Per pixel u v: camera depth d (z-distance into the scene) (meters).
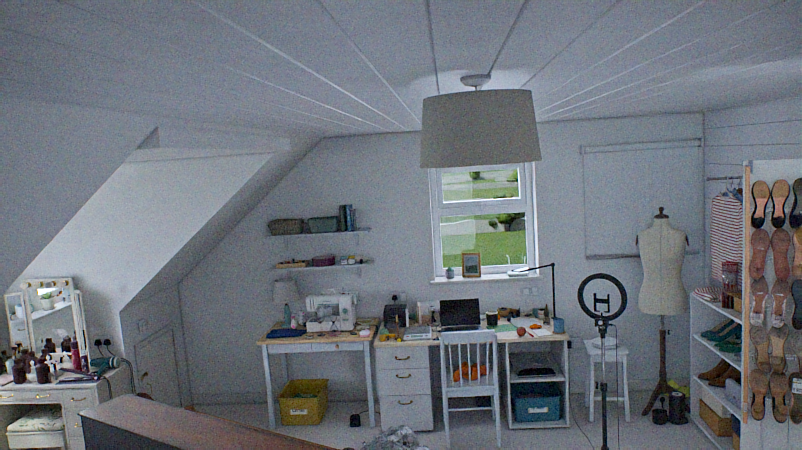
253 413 5.038
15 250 2.065
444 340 4.097
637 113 4.337
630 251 4.817
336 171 4.949
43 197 1.910
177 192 4.098
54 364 3.952
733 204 3.816
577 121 4.744
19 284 4.281
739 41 1.273
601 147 4.689
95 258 4.208
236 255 5.109
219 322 5.199
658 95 2.700
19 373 3.912
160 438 2.423
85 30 0.805
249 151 3.550
